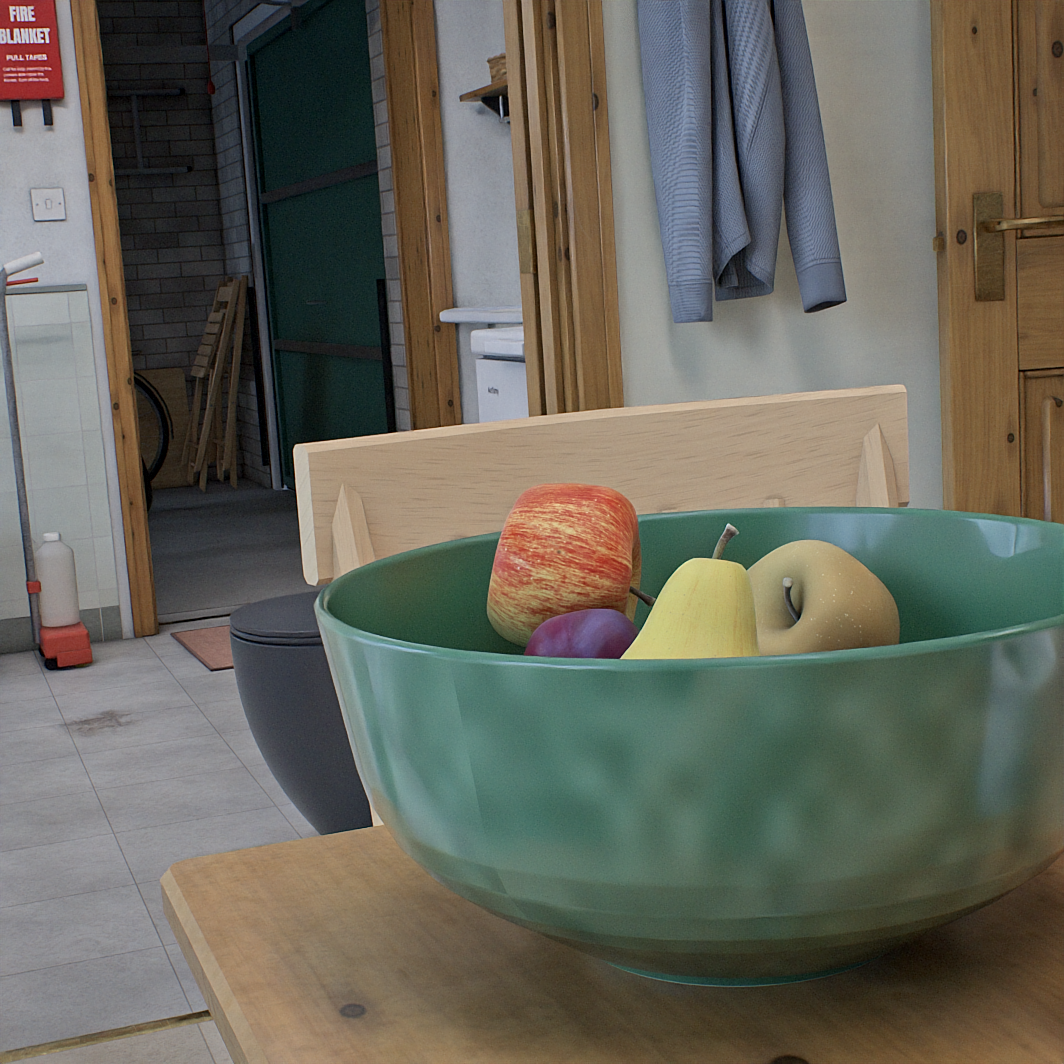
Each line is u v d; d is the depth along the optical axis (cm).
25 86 468.0
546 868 49.5
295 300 778.6
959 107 233.5
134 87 855.9
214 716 402.4
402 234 537.2
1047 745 49.2
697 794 46.9
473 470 96.4
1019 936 58.2
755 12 223.3
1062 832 51.5
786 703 45.9
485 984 57.0
